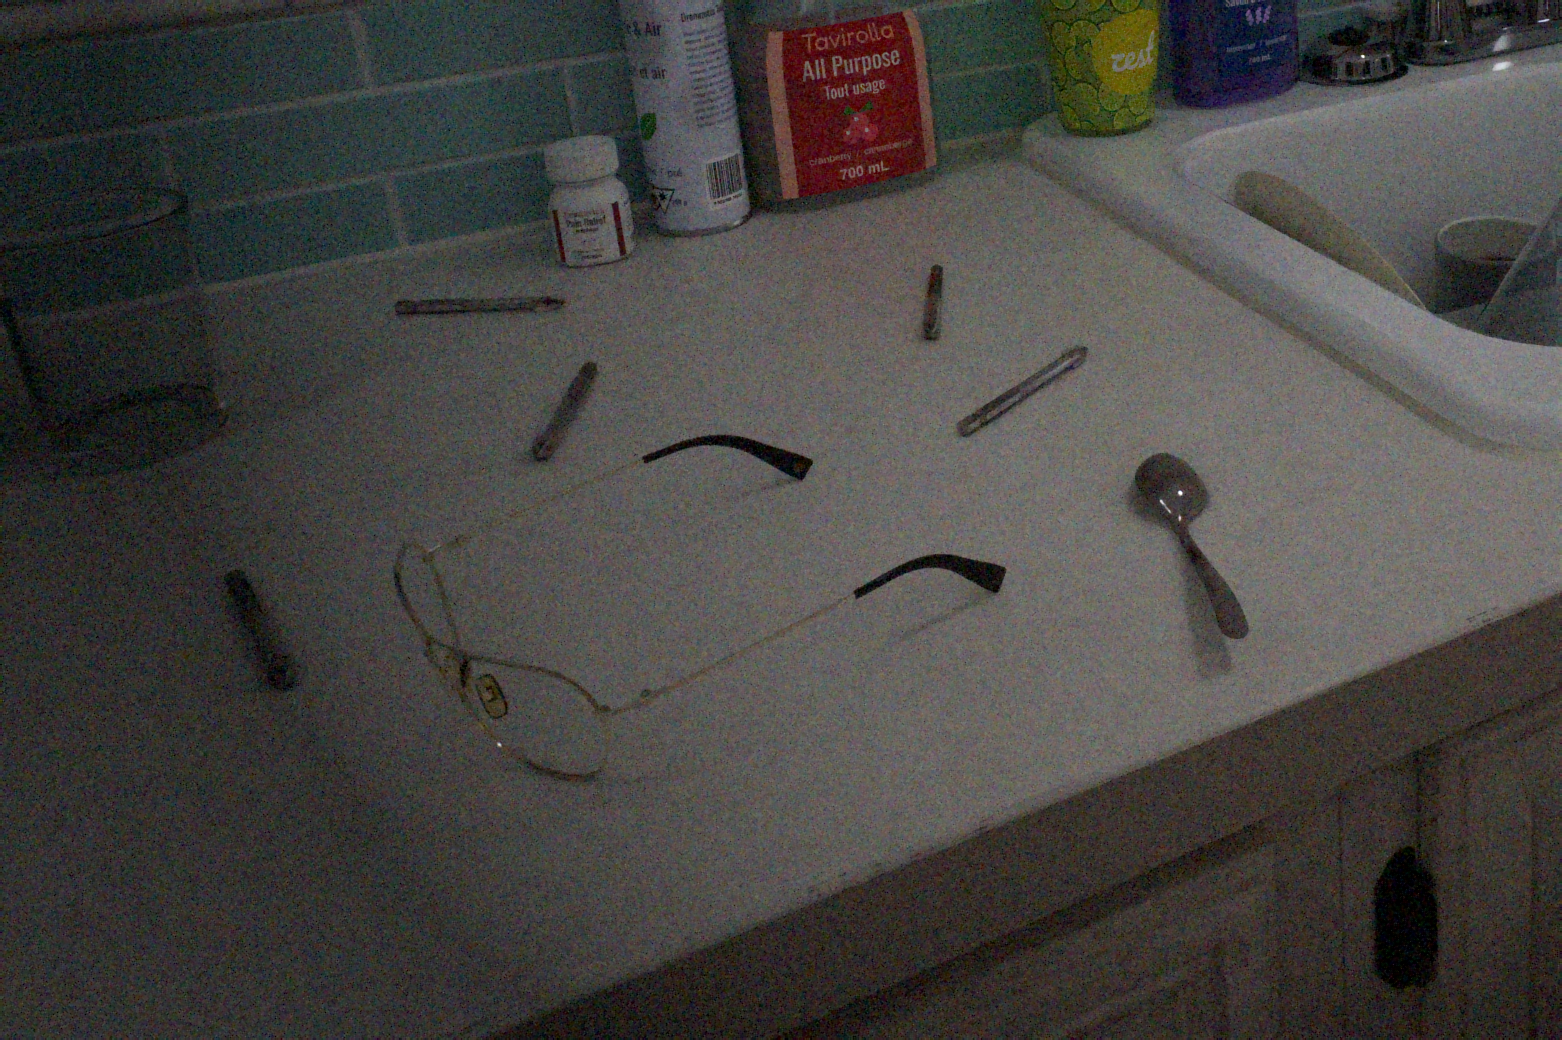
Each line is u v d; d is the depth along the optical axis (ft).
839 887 1.447
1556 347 2.305
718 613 1.861
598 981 1.352
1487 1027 2.079
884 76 3.203
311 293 2.884
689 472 2.188
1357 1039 2.057
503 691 1.737
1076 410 2.316
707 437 2.058
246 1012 1.333
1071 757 1.594
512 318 2.733
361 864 1.493
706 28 3.007
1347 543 1.948
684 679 1.566
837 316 2.682
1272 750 1.670
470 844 1.512
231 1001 1.344
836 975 1.463
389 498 2.154
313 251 2.977
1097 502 2.066
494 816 1.548
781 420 2.325
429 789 1.589
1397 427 2.226
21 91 2.698
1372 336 2.379
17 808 1.588
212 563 2.014
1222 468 2.137
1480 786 1.964
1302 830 1.921
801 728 1.655
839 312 2.698
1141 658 1.745
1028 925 1.733
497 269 2.960
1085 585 1.885
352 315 2.776
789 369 2.491
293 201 2.941
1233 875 1.808
